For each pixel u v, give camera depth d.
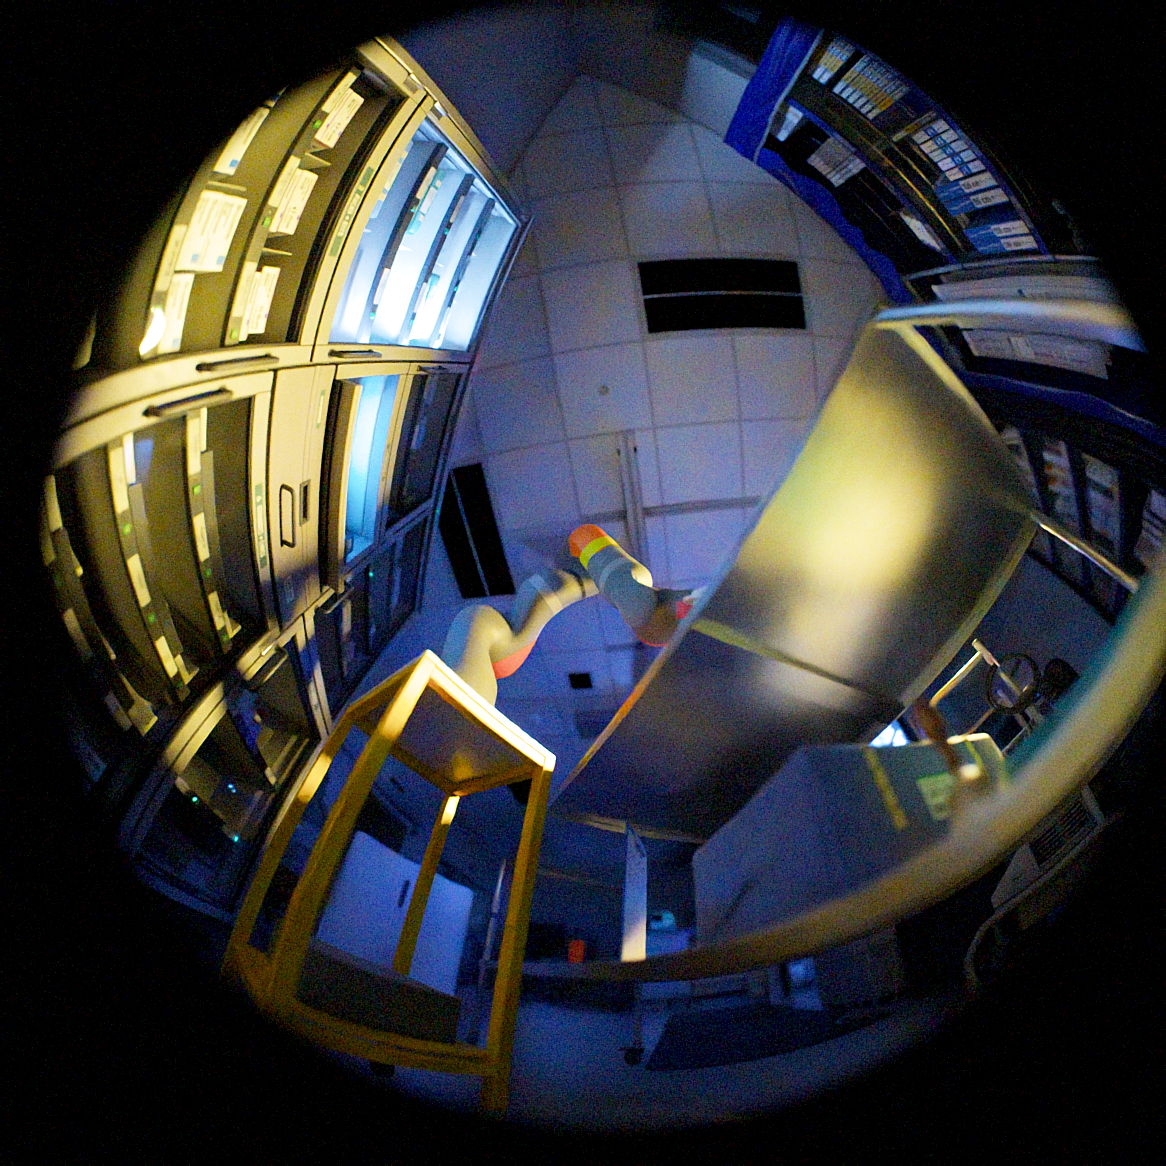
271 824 0.662
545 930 4.541
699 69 0.760
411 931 0.463
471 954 3.694
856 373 0.386
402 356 0.854
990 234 0.420
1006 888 0.242
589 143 1.478
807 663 0.599
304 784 0.507
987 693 0.558
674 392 2.346
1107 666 0.108
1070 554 1.104
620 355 2.246
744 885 0.327
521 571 2.987
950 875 0.089
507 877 5.957
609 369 2.292
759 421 2.400
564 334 2.188
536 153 1.513
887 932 0.753
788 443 2.455
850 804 0.277
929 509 0.461
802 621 0.559
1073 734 0.064
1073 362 0.474
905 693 0.646
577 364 2.281
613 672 3.446
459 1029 0.619
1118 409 0.314
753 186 1.587
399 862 1.302
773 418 2.379
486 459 2.582
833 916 0.134
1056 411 0.686
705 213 1.738
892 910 0.104
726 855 0.399
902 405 0.396
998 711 0.505
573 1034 0.908
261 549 0.577
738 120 0.692
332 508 0.772
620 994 2.400
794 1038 0.440
